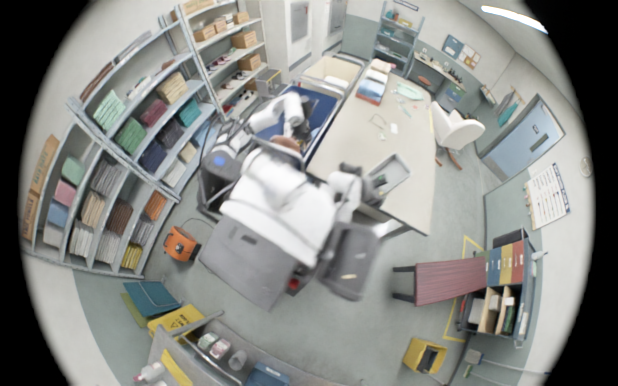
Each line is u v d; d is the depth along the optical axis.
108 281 0.765
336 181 0.553
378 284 1.478
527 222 0.792
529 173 0.809
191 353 0.984
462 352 1.043
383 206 0.856
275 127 1.416
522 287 0.491
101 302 0.513
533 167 0.721
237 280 0.287
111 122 0.624
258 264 0.300
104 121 0.561
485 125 1.944
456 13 0.906
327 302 1.424
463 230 1.668
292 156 1.031
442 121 1.654
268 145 0.263
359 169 0.529
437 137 1.847
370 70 1.222
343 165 0.529
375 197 0.596
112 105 0.560
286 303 1.416
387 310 1.380
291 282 0.443
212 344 0.956
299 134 0.709
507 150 1.506
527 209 0.821
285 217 0.340
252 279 0.290
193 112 1.504
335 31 2.321
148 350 0.623
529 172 0.808
